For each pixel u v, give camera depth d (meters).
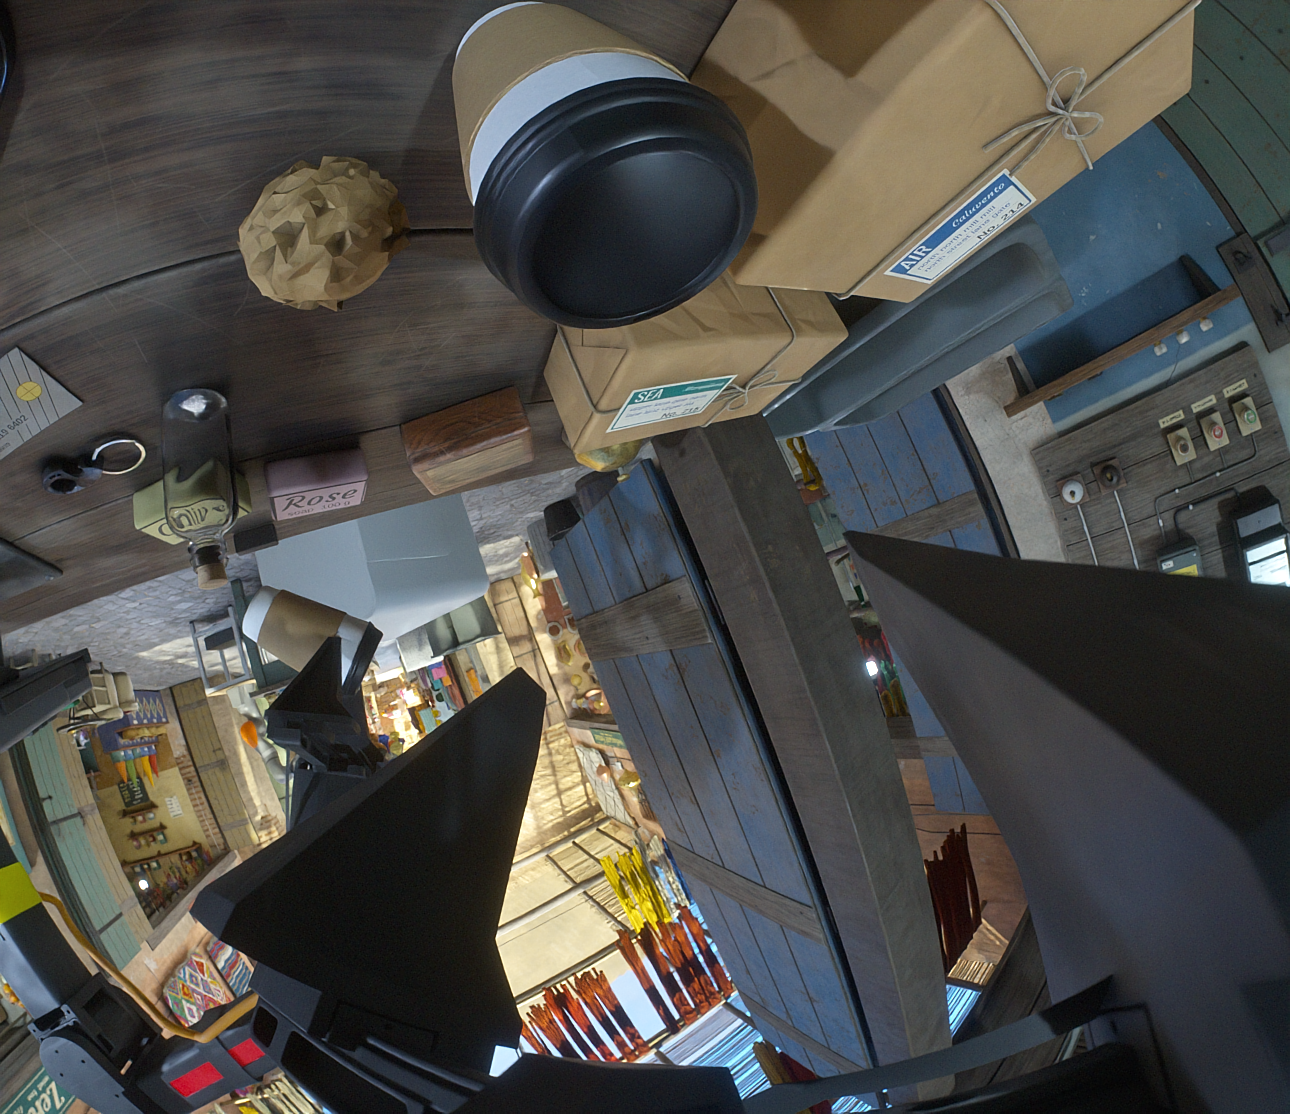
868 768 0.480
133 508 0.199
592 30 0.066
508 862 0.078
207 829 3.985
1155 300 0.575
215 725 4.688
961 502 1.224
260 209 0.094
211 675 4.800
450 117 0.116
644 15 0.095
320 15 0.057
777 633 0.485
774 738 0.528
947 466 1.236
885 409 0.913
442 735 0.079
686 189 0.078
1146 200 0.479
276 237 0.100
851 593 5.114
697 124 0.062
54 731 1.737
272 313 0.160
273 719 0.229
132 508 0.212
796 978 0.616
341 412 0.259
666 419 0.306
